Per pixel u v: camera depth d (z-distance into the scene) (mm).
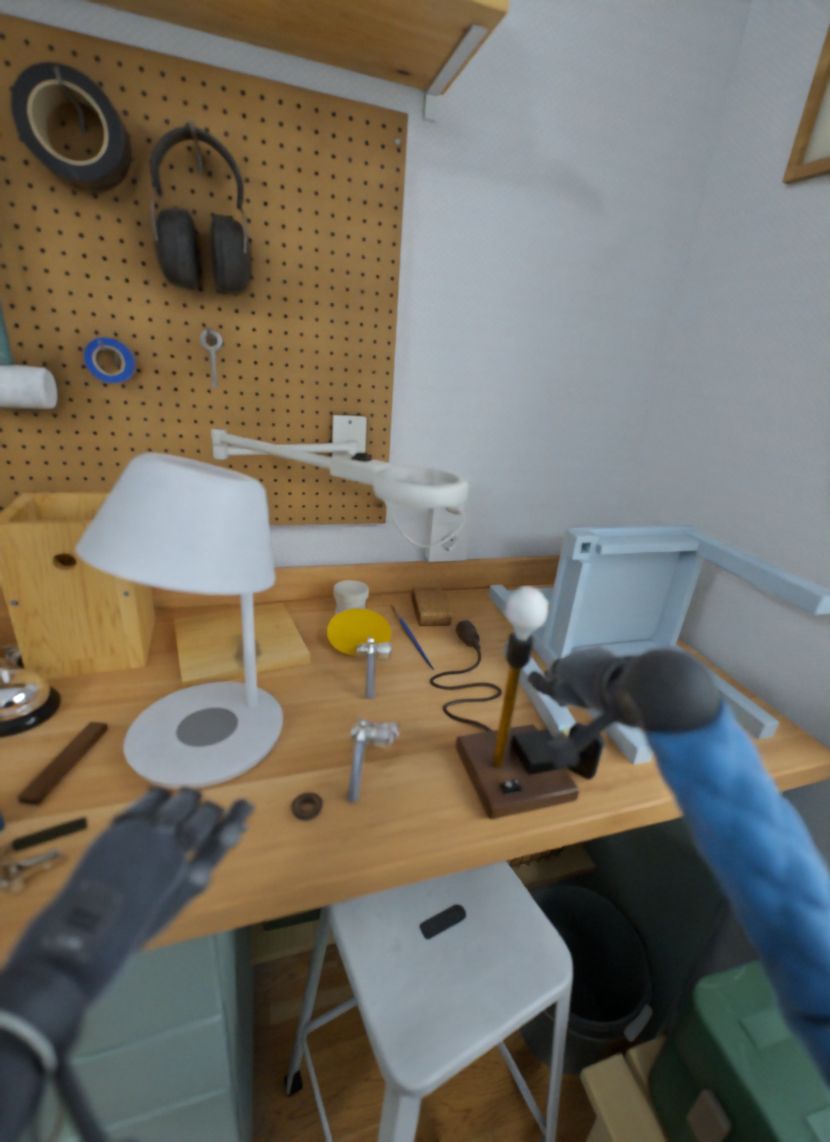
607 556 845
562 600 843
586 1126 986
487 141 829
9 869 480
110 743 637
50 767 581
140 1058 556
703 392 989
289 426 890
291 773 619
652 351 1075
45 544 665
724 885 353
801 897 318
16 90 587
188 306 775
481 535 1132
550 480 1128
